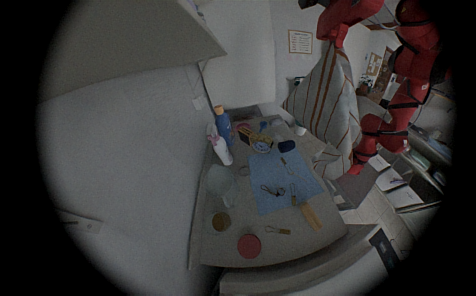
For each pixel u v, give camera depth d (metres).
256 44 0.472
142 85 0.158
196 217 0.206
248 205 0.278
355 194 0.235
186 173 0.284
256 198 0.297
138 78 0.143
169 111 0.267
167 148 0.229
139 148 0.136
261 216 0.236
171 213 0.148
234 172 0.412
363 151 0.263
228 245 0.157
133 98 0.133
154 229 0.082
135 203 0.079
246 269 0.103
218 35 0.417
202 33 0.111
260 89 0.660
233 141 0.561
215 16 0.342
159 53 0.115
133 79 0.129
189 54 0.216
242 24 0.391
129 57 0.066
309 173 0.332
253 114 1.412
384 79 1.565
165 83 0.250
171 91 0.283
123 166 0.087
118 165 0.078
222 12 0.333
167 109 0.257
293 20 0.743
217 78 0.579
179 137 0.301
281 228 0.188
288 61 1.089
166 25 0.055
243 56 0.513
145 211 0.090
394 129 0.123
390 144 0.133
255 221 0.224
